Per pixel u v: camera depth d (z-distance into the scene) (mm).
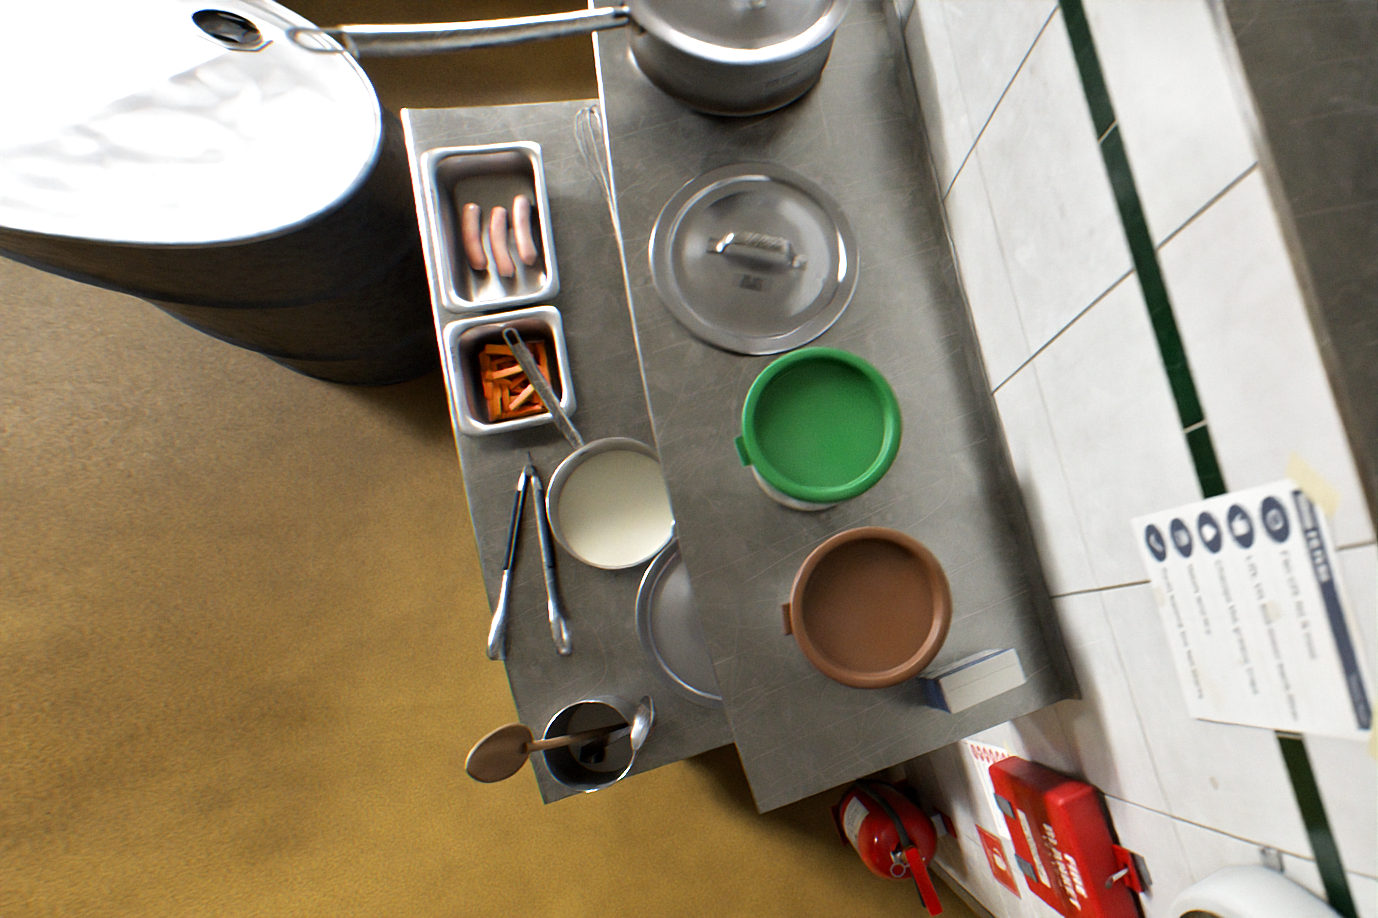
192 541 1394
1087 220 587
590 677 1083
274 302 1181
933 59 768
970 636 785
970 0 675
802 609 614
